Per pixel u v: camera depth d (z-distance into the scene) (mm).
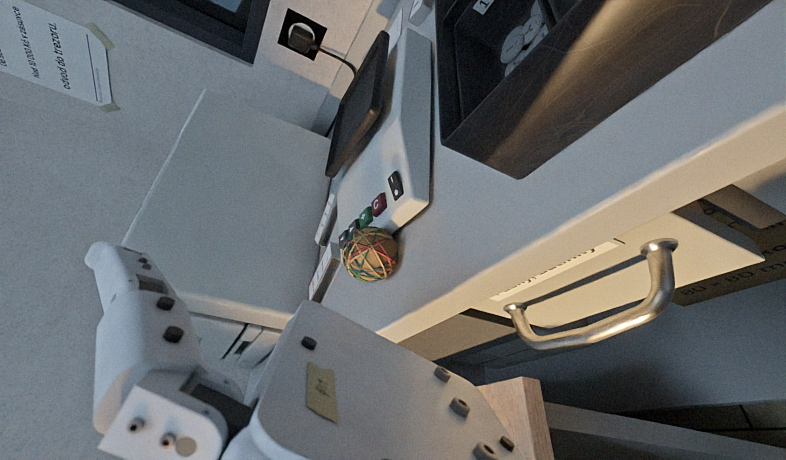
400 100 335
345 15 675
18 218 772
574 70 152
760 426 738
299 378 84
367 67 432
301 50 710
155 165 964
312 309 131
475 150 194
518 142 188
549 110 170
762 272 592
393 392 103
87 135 920
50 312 721
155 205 499
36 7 693
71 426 660
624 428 442
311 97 827
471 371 1120
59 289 745
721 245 233
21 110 878
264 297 509
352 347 118
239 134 624
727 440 527
